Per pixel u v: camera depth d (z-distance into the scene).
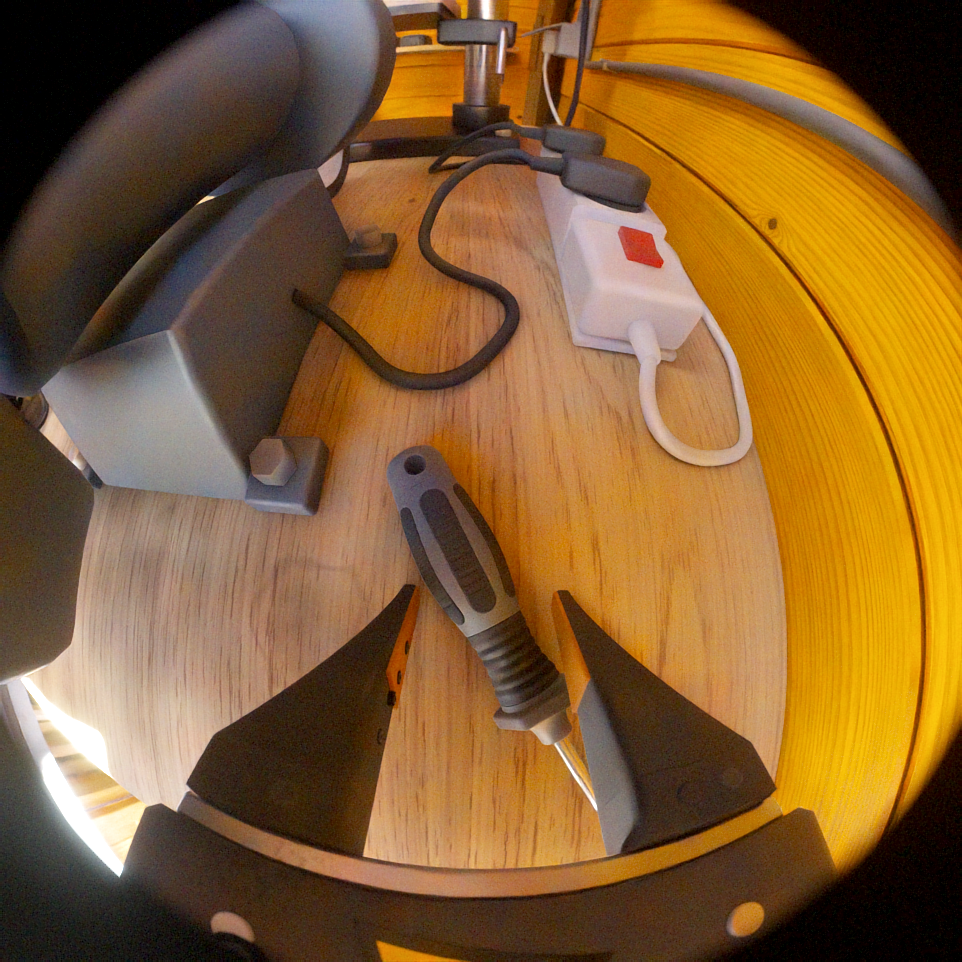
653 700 0.054
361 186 0.229
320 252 0.131
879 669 0.051
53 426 0.119
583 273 0.129
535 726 0.071
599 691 0.059
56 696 0.055
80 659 0.071
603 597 0.108
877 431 0.069
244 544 0.107
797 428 0.113
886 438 0.066
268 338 0.106
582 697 0.065
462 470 0.123
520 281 0.169
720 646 0.102
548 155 0.183
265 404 0.112
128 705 0.071
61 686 0.059
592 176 0.127
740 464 0.133
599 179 0.127
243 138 0.064
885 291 0.050
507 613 0.086
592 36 0.186
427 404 0.133
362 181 0.235
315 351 0.143
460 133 0.251
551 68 0.357
